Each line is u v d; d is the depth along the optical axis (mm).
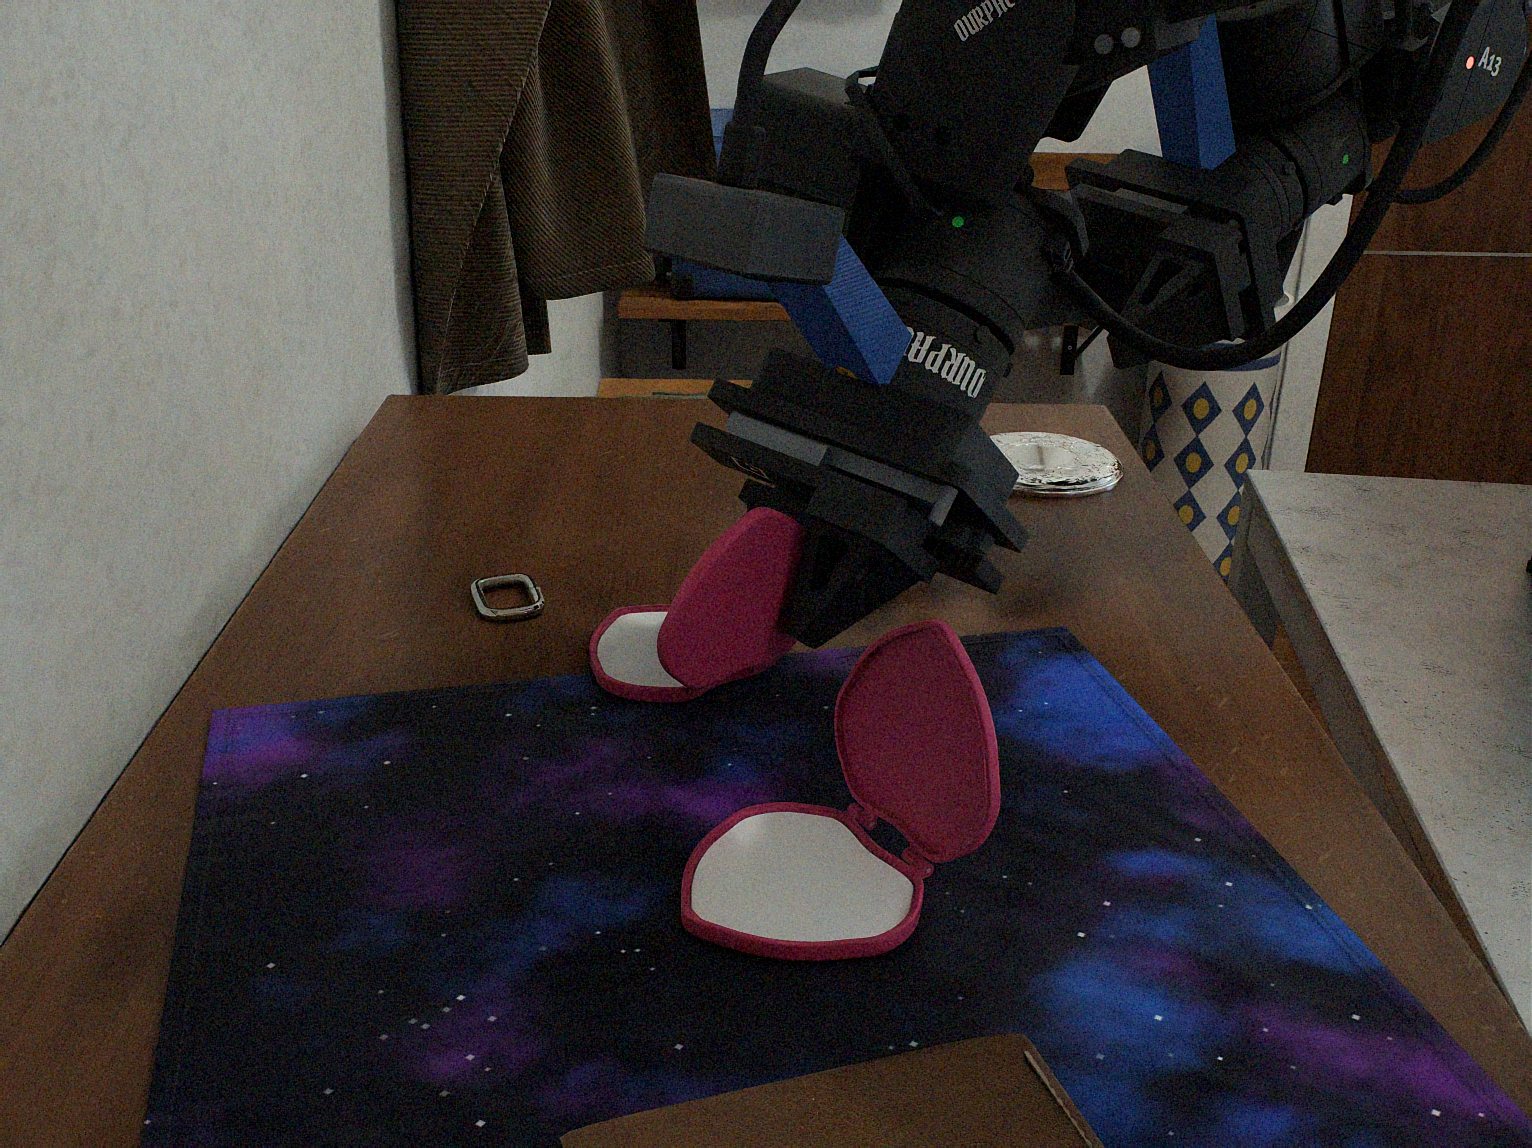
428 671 549
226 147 623
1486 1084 366
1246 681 554
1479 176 2532
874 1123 327
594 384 2171
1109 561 650
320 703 523
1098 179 683
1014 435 774
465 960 401
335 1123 348
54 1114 351
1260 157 665
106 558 510
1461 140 2507
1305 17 632
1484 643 1006
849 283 474
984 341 515
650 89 1066
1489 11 680
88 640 497
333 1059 367
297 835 451
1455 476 2756
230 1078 360
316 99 752
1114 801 476
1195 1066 370
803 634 519
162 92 554
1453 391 2689
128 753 531
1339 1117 355
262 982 391
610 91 997
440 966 398
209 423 607
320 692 534
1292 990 396
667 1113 328
